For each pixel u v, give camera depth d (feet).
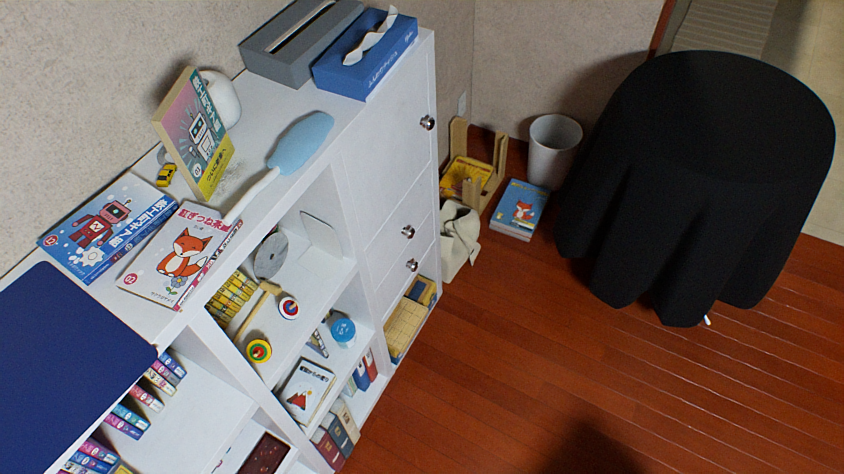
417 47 3.704
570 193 6.146
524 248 7.225
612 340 6.359
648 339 6.343
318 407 4.664
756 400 5.849
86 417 2.237
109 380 2.332
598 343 6.346
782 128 4.885
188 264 2.636
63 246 2.730
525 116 7.853
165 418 3.468
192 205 2.870
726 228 4.814
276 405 3.815
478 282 6.941
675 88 5.297
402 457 5.687
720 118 5.007
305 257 4.172
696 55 5.594
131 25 2.860
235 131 3.277
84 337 2.466
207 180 2.906
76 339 2.462
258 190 2.845
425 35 3.785
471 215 6.802
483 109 8.178
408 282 5.463
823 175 4.717
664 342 6.310
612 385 6.033
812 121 4.919
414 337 6.466
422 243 5.420
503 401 5.990
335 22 3.589
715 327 6.390
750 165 4.636
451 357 6.338
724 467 5.462
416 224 5.046
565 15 6.376
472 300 6.786
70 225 2.813
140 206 2.868
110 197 2.920
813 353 6.134
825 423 5.667
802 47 9.517
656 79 5.395
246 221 2.840
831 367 6.025
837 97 8.689
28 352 2.435
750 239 4.923
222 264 2.680
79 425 2.218
